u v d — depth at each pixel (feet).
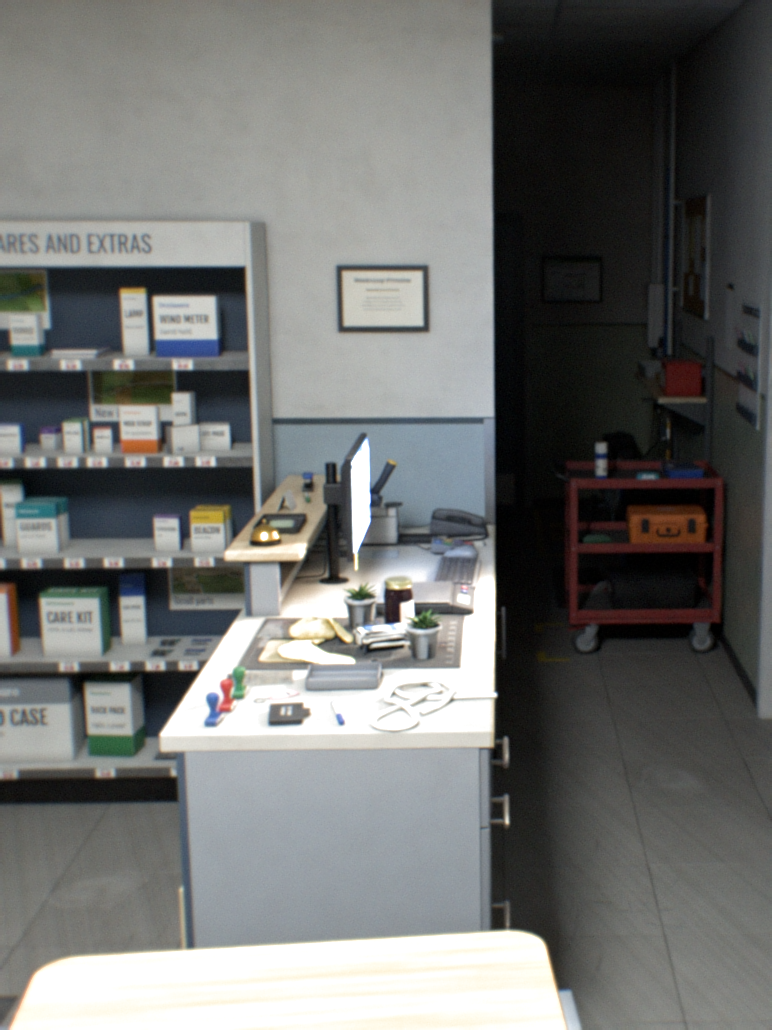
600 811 16.180
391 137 16.047
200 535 15.991
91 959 8.100
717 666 21.495
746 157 20.127
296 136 16.006
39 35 15.699
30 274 16.112
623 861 14.909
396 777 10.054
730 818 15.993
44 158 15.947
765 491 18.650
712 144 23.277
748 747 18.162
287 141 16.012
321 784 10.042
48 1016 7.517
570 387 32.965
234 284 16.220
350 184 16.127
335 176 16.104
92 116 15.882
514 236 32.374
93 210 16.074
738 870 14.705
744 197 20.310
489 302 16.436
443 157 16.110
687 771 17.365
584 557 28.510
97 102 15.856
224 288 16.225
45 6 15.645
